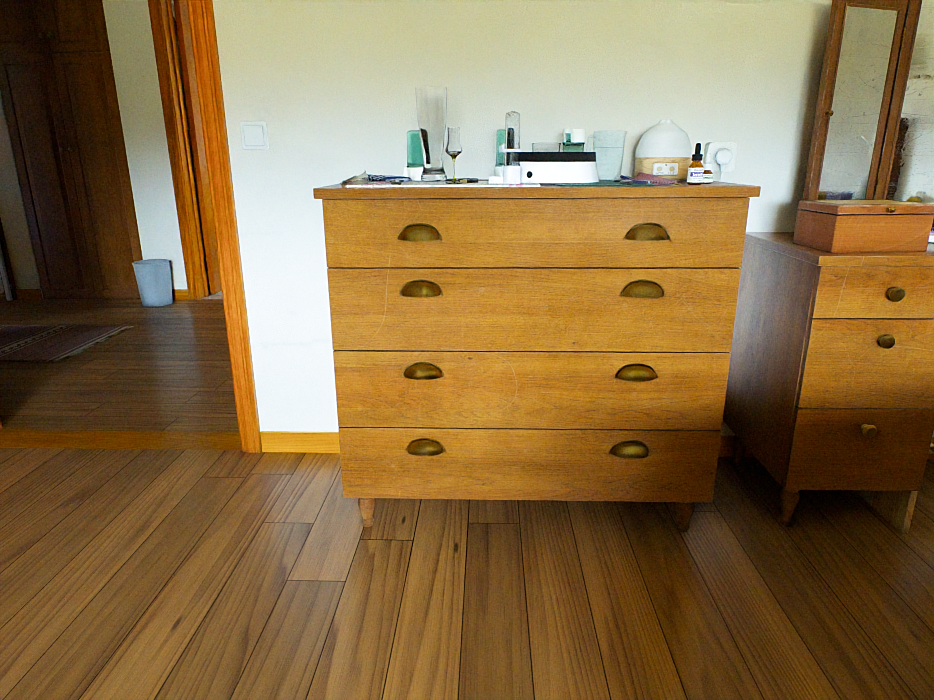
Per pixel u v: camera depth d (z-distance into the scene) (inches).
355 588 59.66
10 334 146.02
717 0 69.46
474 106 73.60
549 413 62.56
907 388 62.01
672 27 70.41
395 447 64.28
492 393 62.16
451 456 64.35
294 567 62.77
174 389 111.21
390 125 74.56
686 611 56.37
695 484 64.28
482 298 59.37
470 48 71.79
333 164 76.12
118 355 130.57
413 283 58.89
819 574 61.21
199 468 82.89
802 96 72.01
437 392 62.34
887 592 58.64
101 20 160.95
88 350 134.11
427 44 71.83
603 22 70.51
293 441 86.74
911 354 60.98
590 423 62.72
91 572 62.21
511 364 61.19
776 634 53.61
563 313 59.51
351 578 61.08
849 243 59.51
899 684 48.48
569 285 58.70
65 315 164.14
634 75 72.00
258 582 60.59
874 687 48.22
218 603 57.77
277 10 71.36
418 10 70.83
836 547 65.39
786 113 72.60
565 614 56.10
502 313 59.73
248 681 49.15
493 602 57.67
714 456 63.28
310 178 76.70
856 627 54.34
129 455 86.64
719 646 52.34
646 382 61.23
